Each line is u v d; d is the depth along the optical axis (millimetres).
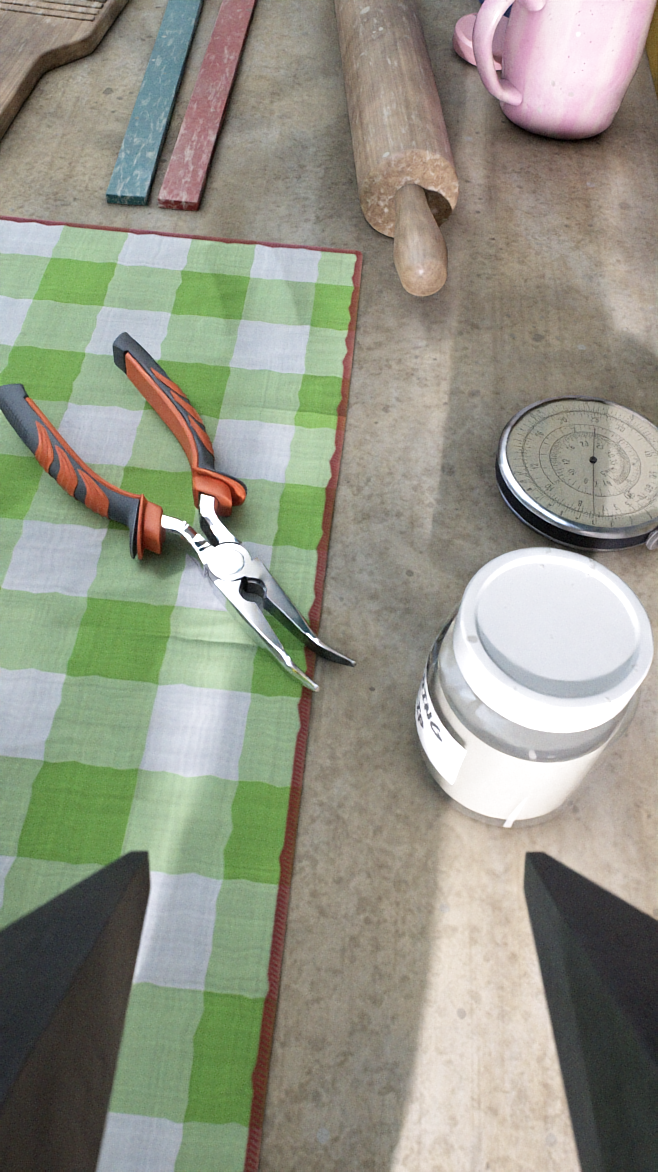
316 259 492
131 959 117
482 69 539
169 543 373
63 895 112
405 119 481
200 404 426
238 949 290
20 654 347
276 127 567
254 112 575
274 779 323
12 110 552
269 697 341
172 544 380
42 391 426
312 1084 270
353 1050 276
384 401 434
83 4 617
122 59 605
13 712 333
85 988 95
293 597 367
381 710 341
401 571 378
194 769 324
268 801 318
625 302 485
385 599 370
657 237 519
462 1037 279
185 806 316
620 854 314
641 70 629
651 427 414
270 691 343
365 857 310
